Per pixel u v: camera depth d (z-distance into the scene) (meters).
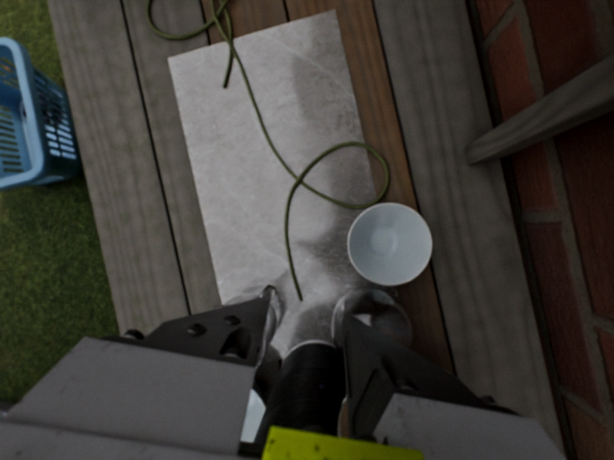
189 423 0.057
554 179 0.297
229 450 0.054
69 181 1.327
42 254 1.347
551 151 0.293
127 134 0.395
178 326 0.087
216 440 0.055
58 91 1.259
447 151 0.357
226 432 0.057
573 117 0.199
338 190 0.369
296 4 0.371
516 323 0.353
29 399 0.054
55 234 1.339
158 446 0.051
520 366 0.354
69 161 1.233
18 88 1.342
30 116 1.066
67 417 0.052
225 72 0.380
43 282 1.349
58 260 1.340
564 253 0.305
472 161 0.341
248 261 0.382
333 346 0.368
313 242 0.373
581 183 0.266
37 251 1.349
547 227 0.321
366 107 0.365
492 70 0.356
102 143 0.399
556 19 0.255
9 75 1.205
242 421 0.059
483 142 0.310
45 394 0.055
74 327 1.339
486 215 0.354
